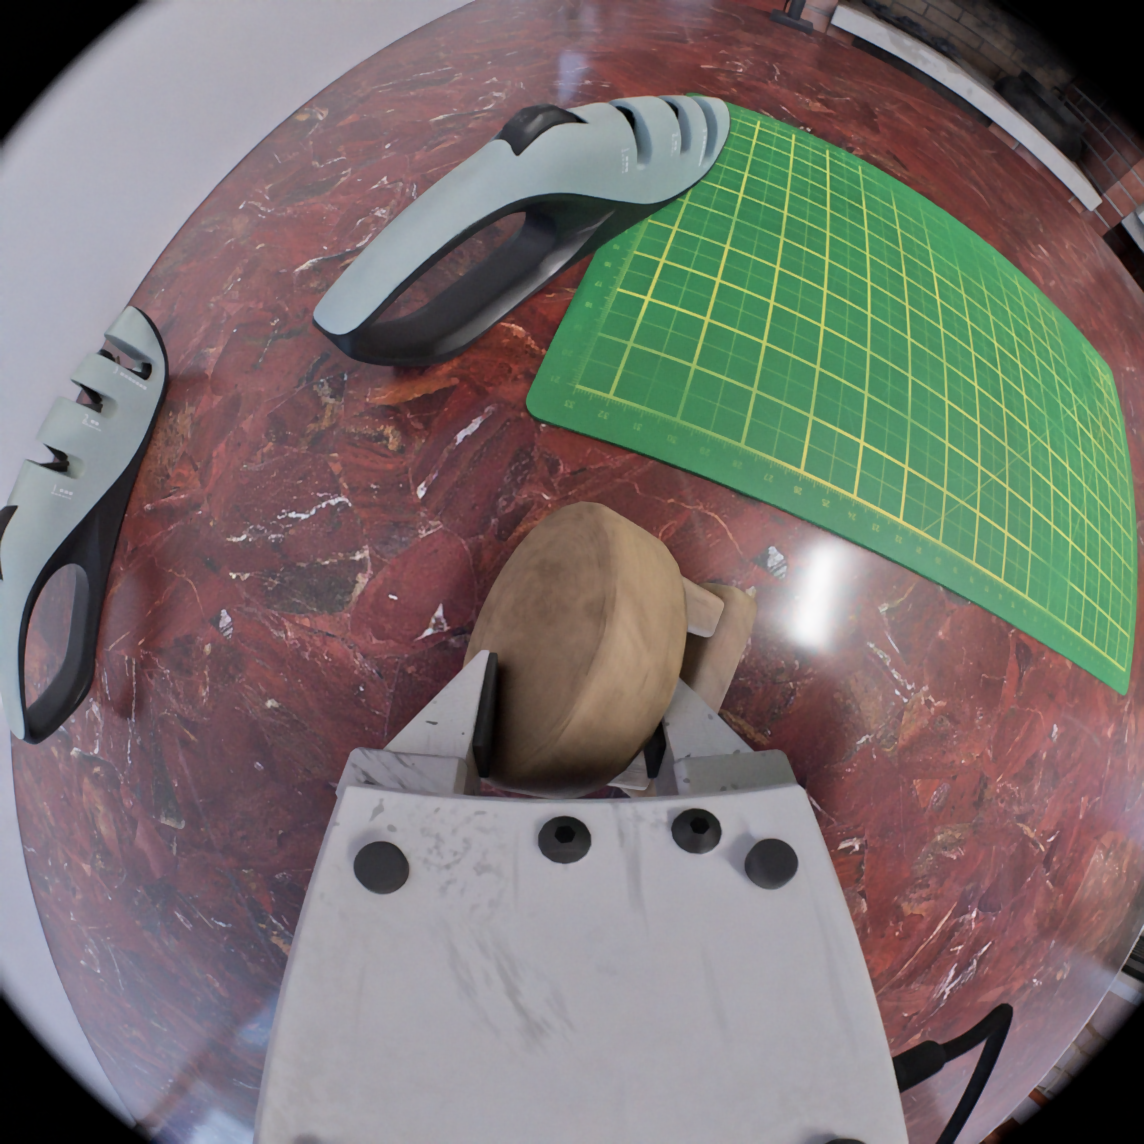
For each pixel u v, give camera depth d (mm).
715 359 155
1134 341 195
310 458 150
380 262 102
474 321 150
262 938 124
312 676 141
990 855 134
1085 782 138
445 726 80
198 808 131
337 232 164
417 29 208
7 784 113
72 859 118
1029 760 141
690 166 146
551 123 94
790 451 152
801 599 148
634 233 163
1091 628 148
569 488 150
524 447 152
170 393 153
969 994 120
